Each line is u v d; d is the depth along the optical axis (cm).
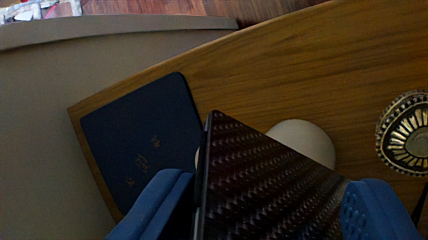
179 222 5.5
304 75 20.8
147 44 68.9
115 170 42.0
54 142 44.5
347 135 20.3
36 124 41.7
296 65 20.8
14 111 38.2
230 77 24.7
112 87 35.5
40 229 38.7
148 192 5.6
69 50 49.1
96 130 41.3
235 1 111.2
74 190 46.5
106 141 40.5
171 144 31.7
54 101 45.4
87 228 47.1
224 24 104.3
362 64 17.8
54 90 45.6
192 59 26.4
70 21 48.1
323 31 18.6
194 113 28.0
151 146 34.1
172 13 132.0
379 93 17.8
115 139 38.6
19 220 35.7
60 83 46.9
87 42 53.0
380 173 19.5
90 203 48.9
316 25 18.8
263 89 23.3
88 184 49.4
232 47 23.5
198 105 28.0
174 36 79.0
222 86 25.5
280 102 22.8
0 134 35.4
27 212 37.4
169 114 30.1
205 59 25.5
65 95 47.6
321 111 21.0
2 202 33.7
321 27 18.6
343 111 19.9
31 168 39.7
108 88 36.2
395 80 16.7
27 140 39.8
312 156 16.4
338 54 18.6
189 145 30.0
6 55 37.1
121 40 61.4
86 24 51.6
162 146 32.8
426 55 14.7
